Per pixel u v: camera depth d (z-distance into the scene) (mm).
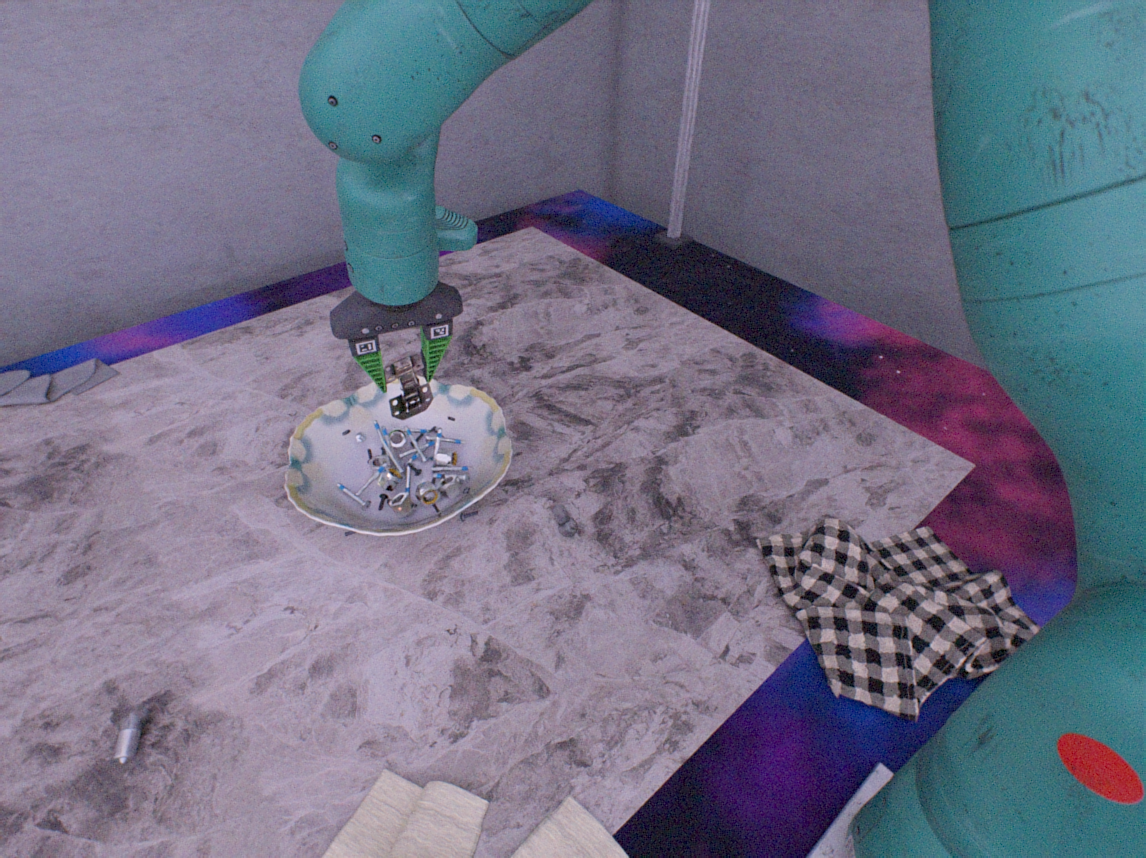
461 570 662
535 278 1163
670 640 601
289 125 1114
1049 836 282
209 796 496
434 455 767
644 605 630
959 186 233
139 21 916
